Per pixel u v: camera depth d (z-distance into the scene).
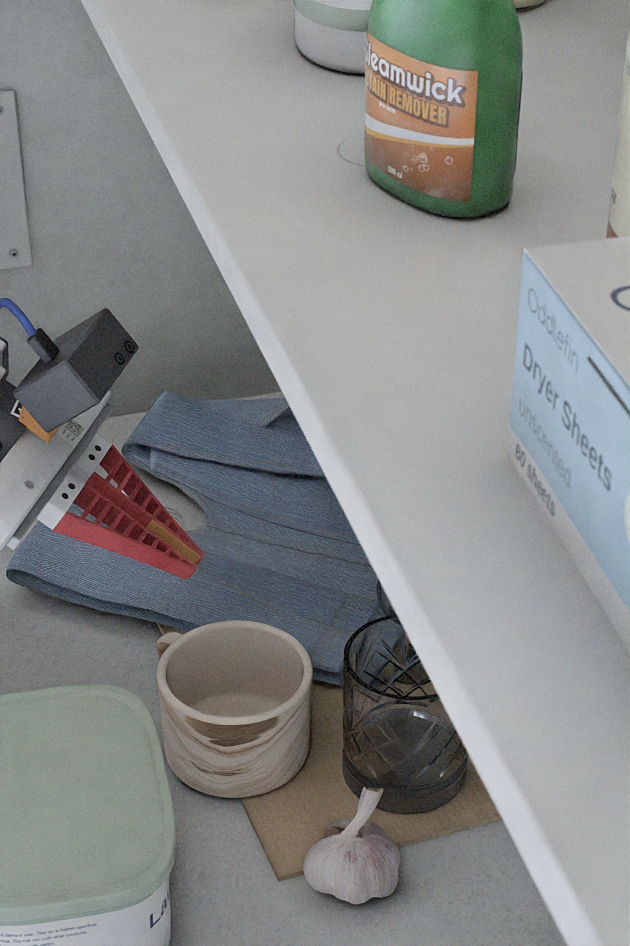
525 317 0.600
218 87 0.937
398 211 0.811
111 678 1.210
